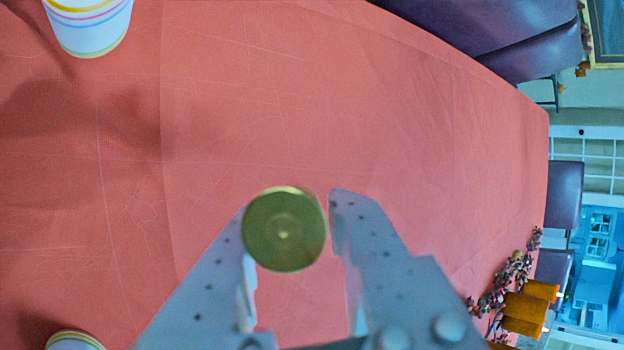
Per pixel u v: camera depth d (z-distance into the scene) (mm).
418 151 359
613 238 4700
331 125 262
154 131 167
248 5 200
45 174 122
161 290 173
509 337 1141
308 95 243
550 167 1343
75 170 135
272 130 224
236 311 58
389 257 72
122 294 155
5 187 104
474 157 490
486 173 542
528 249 976
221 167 199
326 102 256
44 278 120
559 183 1311
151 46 159
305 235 68
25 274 111
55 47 118
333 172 267
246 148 211
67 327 126
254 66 209
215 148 195
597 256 5107
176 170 178
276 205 69
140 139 162
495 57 668
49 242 124
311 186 252
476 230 528
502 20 452
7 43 95
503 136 620
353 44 274
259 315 224
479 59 703
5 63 96
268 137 222
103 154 147
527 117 832
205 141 190
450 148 420
